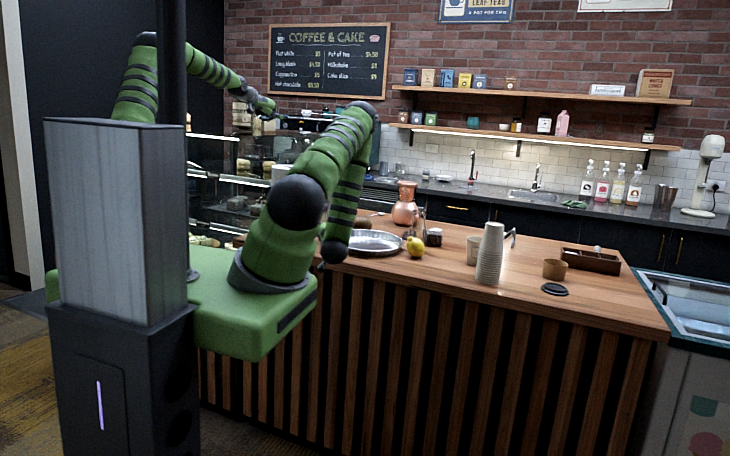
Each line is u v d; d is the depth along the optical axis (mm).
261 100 1611
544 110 3420
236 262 865
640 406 1213
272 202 828
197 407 819
